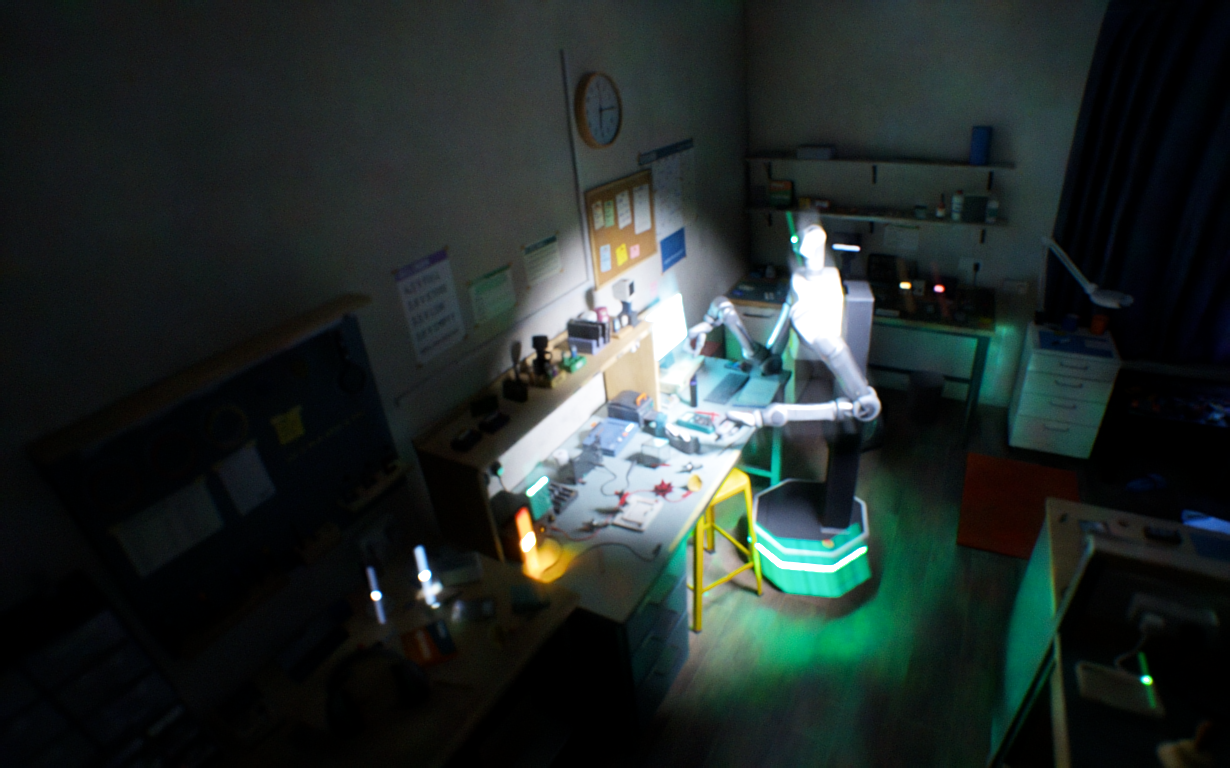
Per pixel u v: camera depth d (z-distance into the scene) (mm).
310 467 1499
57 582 1024
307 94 1325
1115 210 2858
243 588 1333
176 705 1105
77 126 953
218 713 1324
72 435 971
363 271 1569
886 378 4113
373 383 1640
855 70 3339
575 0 2111
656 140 2813
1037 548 1939
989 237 3361
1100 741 1181
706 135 3291
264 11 1192
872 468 3363
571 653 1727
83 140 964
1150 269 2896
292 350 1405
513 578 1694
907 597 2518
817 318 2012
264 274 1325
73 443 946
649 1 2551
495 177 1940
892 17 3104
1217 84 2479
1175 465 2996
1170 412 2711
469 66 1746
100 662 976
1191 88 2520
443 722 1290
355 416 1603
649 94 2687
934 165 3194
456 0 1646
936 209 3457
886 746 1936
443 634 1502
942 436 3542
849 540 2541
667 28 2729
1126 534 1701
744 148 3830
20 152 897
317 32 1309
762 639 2442
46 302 958
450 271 1844
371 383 1634
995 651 2196
